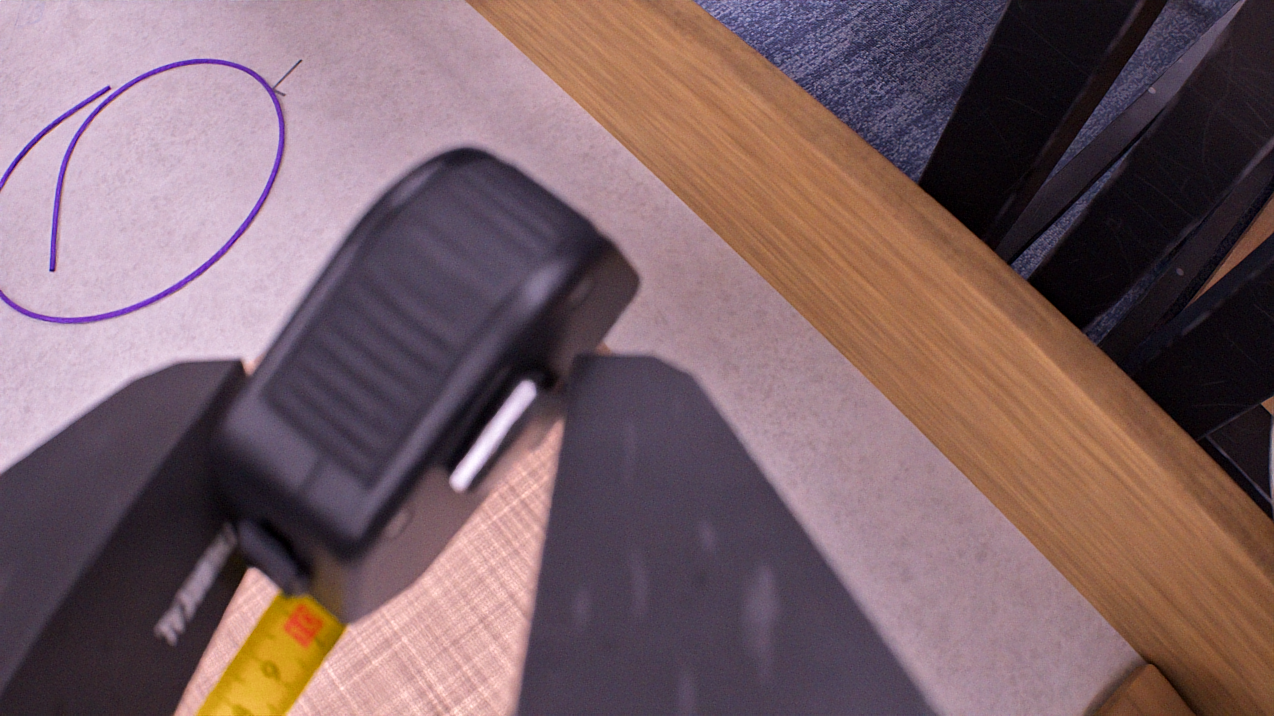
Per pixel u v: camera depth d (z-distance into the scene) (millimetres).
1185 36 1191
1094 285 334
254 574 304
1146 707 279
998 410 286
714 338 354
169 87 409
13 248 365
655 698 61
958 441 319
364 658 292
